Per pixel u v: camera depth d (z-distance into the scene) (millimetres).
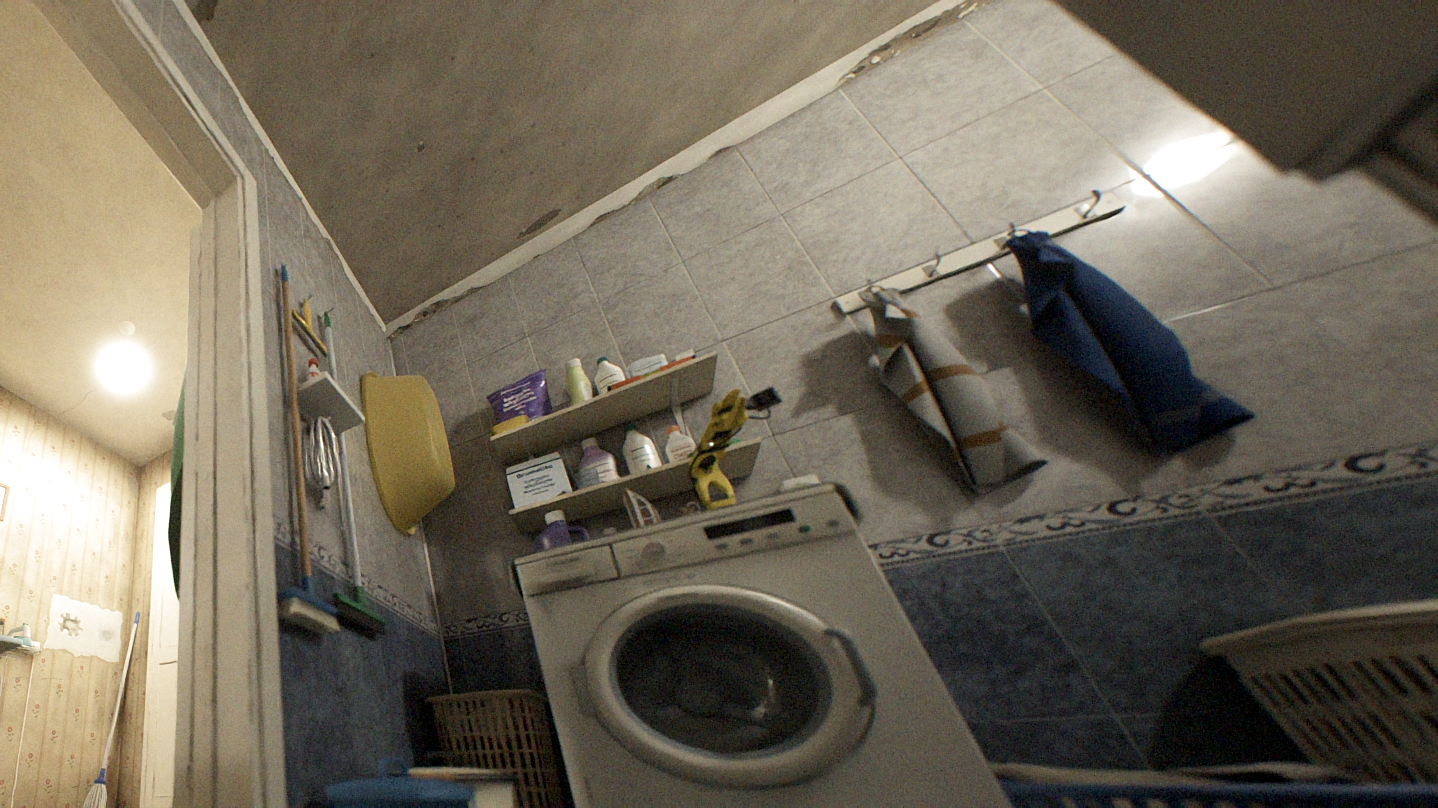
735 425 1191
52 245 2260
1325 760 863
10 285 2444
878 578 949
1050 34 1369
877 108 1567
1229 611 990
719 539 1111
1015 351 1255
